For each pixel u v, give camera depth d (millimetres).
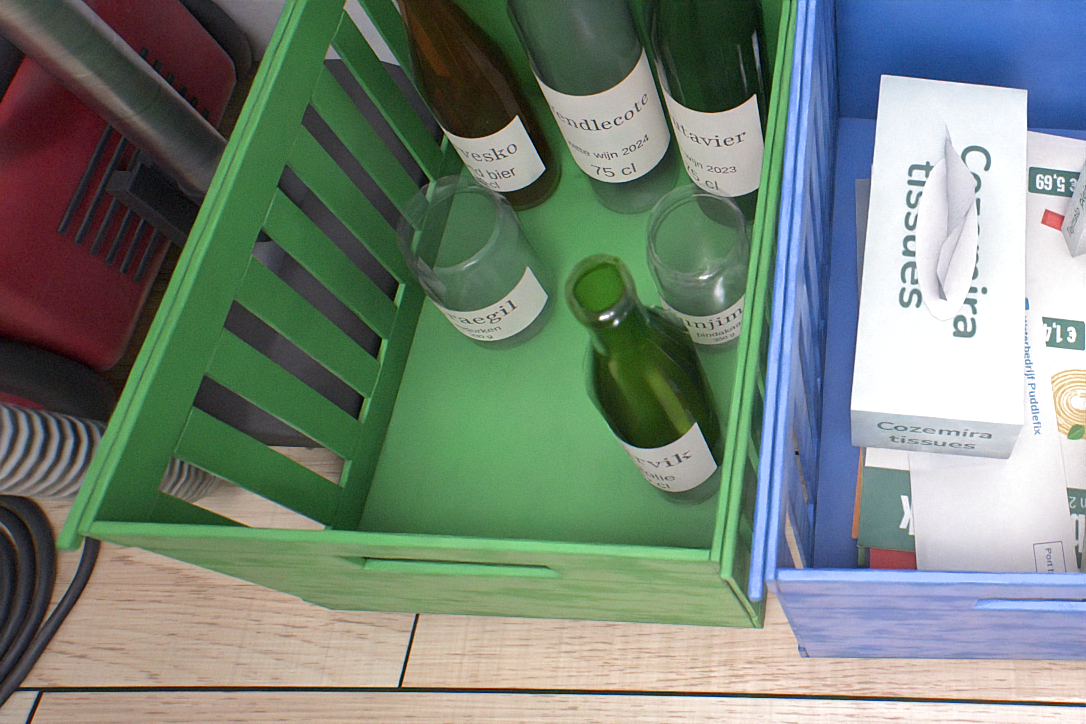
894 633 505
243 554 441
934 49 696
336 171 562
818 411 622
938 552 611
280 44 513
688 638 614
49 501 617
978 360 593
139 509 434
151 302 676
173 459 519
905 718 605
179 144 564
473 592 519
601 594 512
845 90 738
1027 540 619
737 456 443
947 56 703
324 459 640
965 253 624
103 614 593
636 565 437
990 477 634
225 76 674
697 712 597
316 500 564
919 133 661
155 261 621
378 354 627
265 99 499
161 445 444
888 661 618
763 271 482
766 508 385
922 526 616
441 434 638
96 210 573
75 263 562
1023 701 616
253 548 428
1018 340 601
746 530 629
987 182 649
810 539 584
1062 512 628
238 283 486
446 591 519
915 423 587
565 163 730
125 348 605
